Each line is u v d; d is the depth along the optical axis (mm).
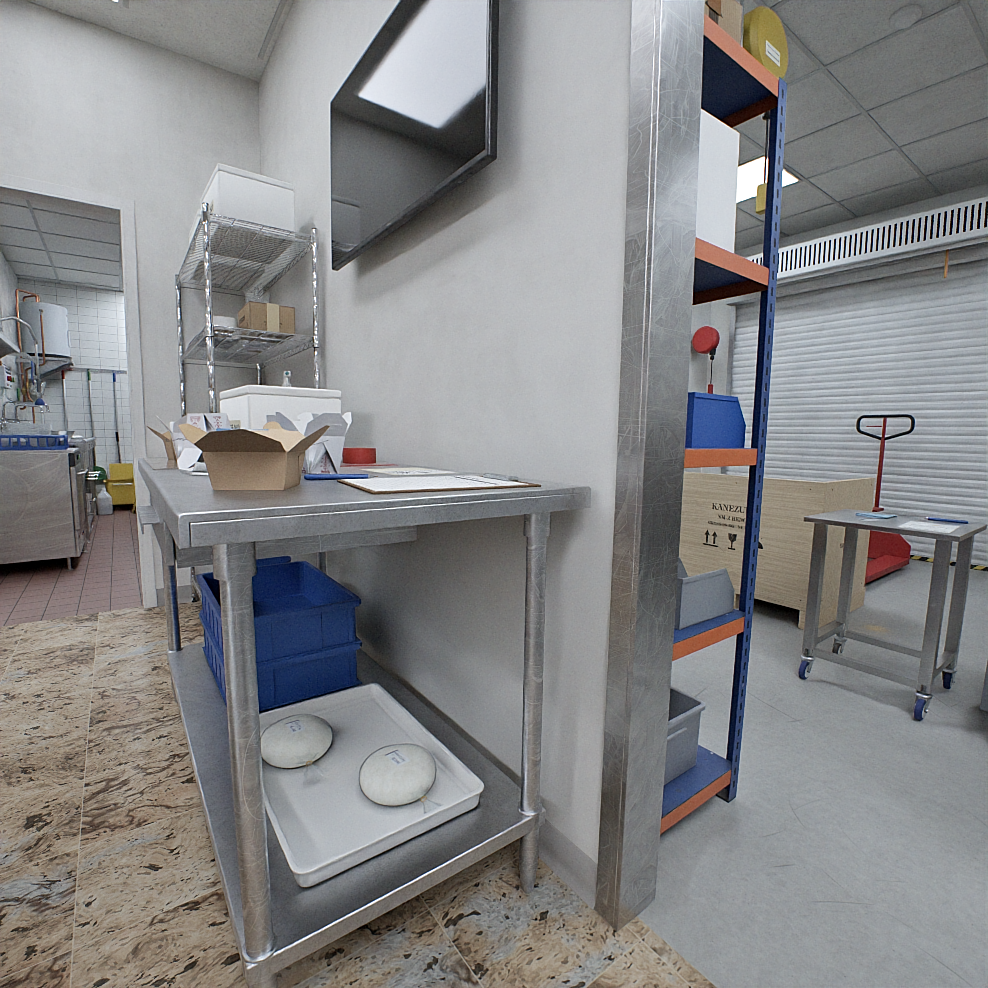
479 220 1259
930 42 2468
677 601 1222
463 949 973
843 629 2297
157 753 1556
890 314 4379
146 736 1642
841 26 2404
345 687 1576
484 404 1289
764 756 1594
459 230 1332
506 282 1190
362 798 1100
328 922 814
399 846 976
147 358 2736
